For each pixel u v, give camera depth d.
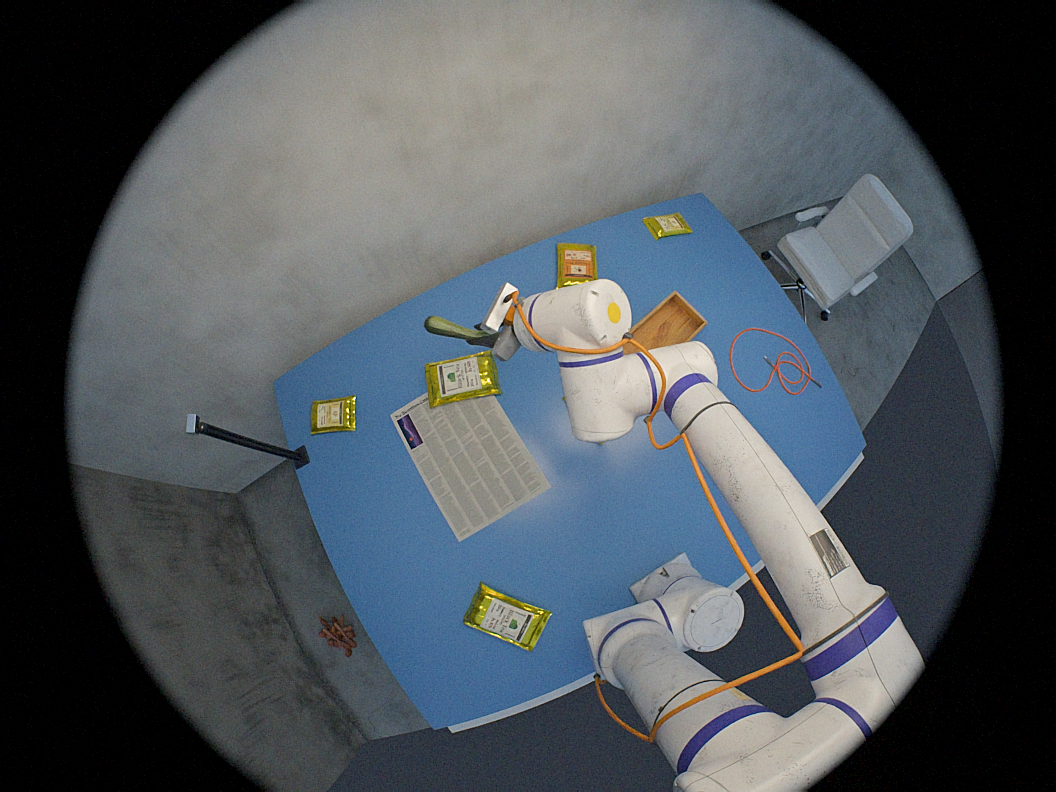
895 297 2.287
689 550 0.946
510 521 0.970
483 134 0.802
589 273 1.126
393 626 0.879
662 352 0.544
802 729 0.136
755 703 0.223
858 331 2.137
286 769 0.714
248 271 0.741
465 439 1.026
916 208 2.032
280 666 1.259
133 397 0.676
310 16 0.260
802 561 0.262
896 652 0.132
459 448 1.020
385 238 0.983
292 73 0.359
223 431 0.635
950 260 1.872
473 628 0.887
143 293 0.493
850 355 2.074
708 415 0.439
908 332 2.182
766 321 1.143
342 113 0.529
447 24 0.429
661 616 0.655
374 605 0.894
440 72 0.553
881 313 2.210
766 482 0.338
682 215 1.262
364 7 0.302
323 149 0.587
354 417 1.026
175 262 0.523
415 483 0.992
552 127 0.876
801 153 1.500
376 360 1.087
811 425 1.043
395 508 0.973
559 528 0.966
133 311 0.496
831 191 2.354
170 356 0.721
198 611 0.955
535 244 1.201
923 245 2.208
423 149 0.757
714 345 1.111
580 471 1.007
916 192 1.900
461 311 1.130
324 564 1.699
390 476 0.996
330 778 0.879
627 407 0.529
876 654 0.144
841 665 0.166
